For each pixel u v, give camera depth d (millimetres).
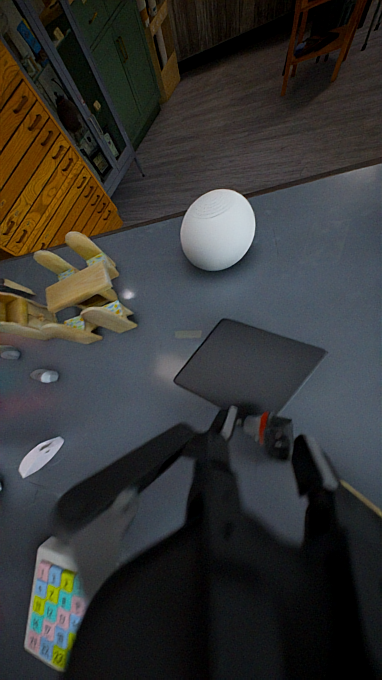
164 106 2012
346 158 1136
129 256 319
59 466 255
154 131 1948
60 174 1147
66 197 1224
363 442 158
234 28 1695
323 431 169
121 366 264
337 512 58
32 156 1009
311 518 68
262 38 1724
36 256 267
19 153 964
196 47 1855
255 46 1744
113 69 1491
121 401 249
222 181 1433
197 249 194
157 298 274
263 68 1622
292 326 201
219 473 59
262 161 1352
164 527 192
